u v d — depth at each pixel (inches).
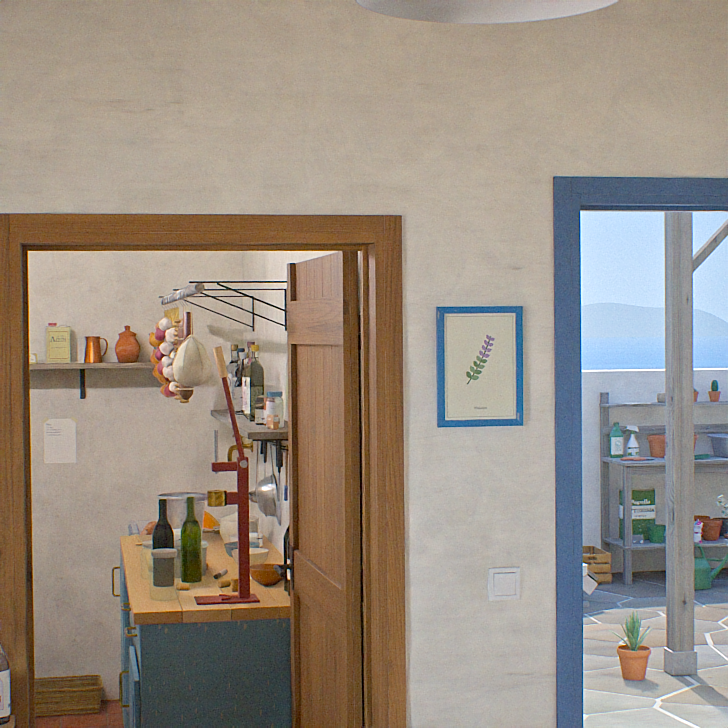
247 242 139.78
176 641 182.89
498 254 144.93
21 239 135.81
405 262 143.18
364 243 142.68
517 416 144.96
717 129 149.01
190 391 208.02
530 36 145.12
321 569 164.57
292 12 140.62
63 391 274.25
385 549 142.87
